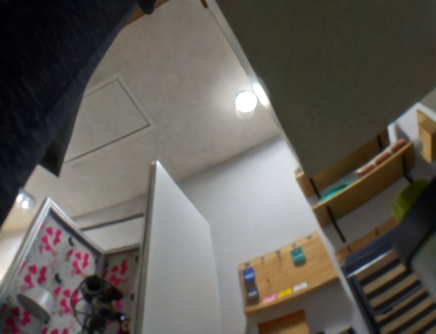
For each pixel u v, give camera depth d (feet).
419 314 1.123
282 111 0.623
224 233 5.656
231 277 4.361
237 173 7.481
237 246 5.106
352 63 0.599
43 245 3.725
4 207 0.329
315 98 0.617
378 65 0.601
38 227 3.814
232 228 5.690
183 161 8.331
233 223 5.826
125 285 3.819
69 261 3.944
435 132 3.097
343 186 4.388
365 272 2.452
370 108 0.625
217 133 8.109
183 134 8.119
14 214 9.169
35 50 0.693
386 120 0.634
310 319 2.598
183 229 3.584
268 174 6.782
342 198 4.192
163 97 7.871
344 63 0.599
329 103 0.620
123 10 1.989
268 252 4.554
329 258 3.596
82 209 8.900
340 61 0.598
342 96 0.616
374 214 3.891
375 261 2.457
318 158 0.654
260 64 0.599
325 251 3.793
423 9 0.571
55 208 4.518
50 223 4.239
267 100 0.644
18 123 0.476
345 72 0.604
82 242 4.600
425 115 3.491
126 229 7.303
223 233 5.671
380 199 4.097
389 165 4.062
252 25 0.582
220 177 7.698
